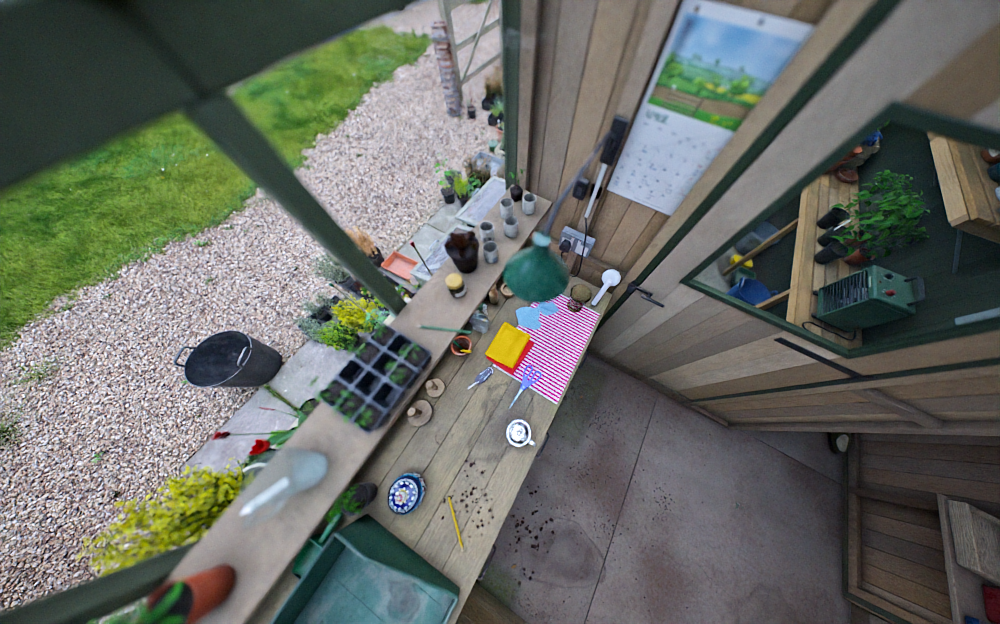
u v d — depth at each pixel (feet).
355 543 2.282
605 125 2.318
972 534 3.513
